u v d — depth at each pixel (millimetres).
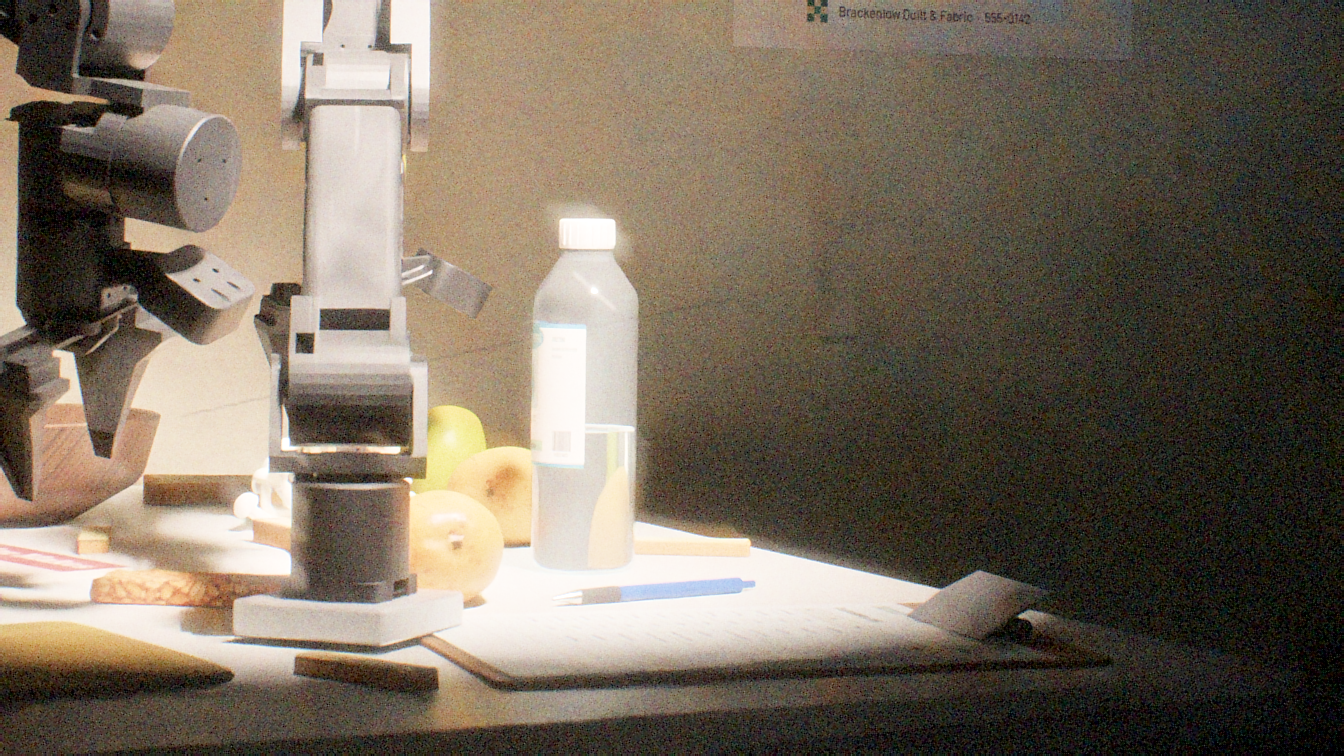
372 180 1786
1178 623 2911
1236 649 2939
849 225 2763
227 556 2018
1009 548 2833
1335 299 2988
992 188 2825
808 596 1855
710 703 1464
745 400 2718
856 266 2765
